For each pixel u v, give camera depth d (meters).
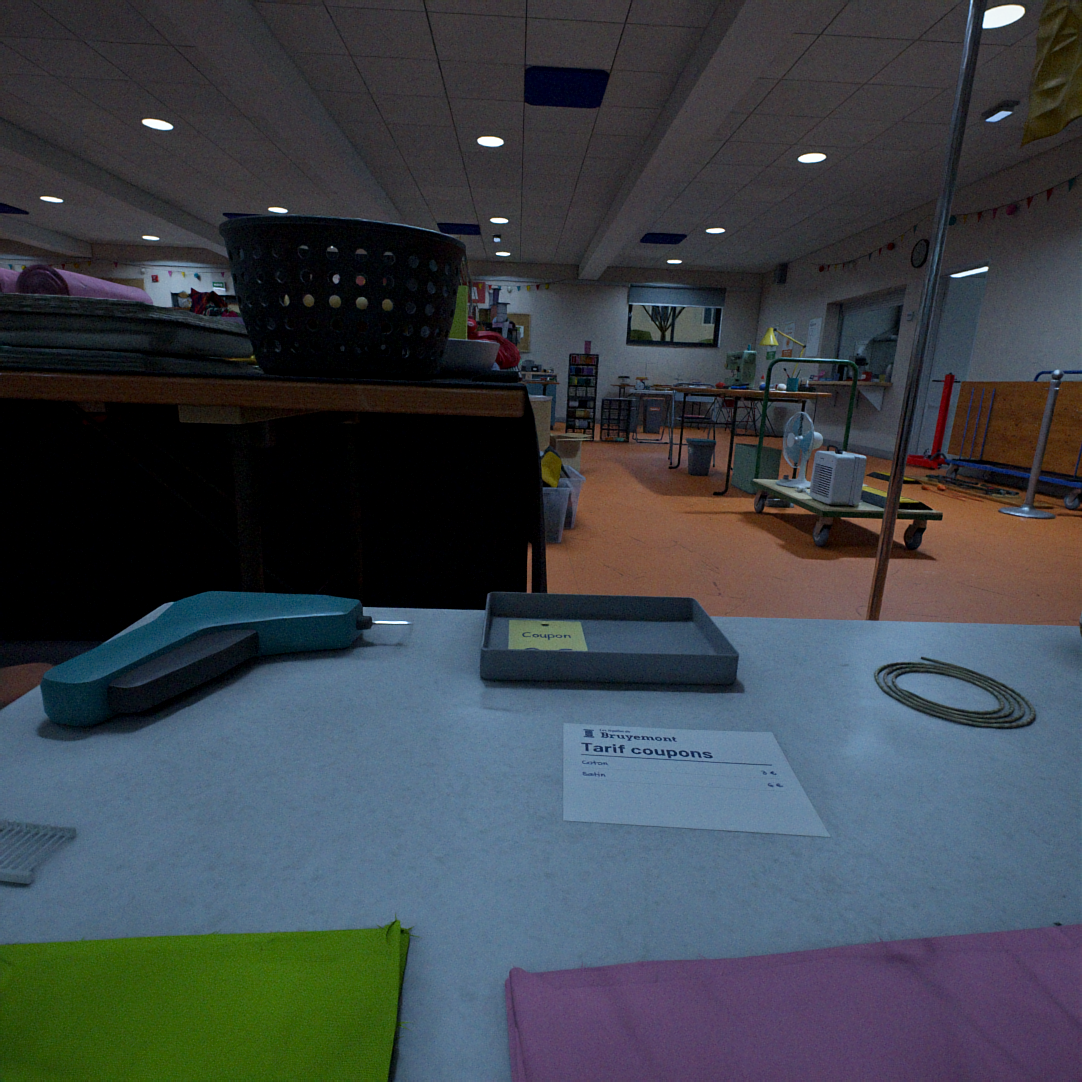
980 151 5.684
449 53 4.326
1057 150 5.486
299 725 0.315
